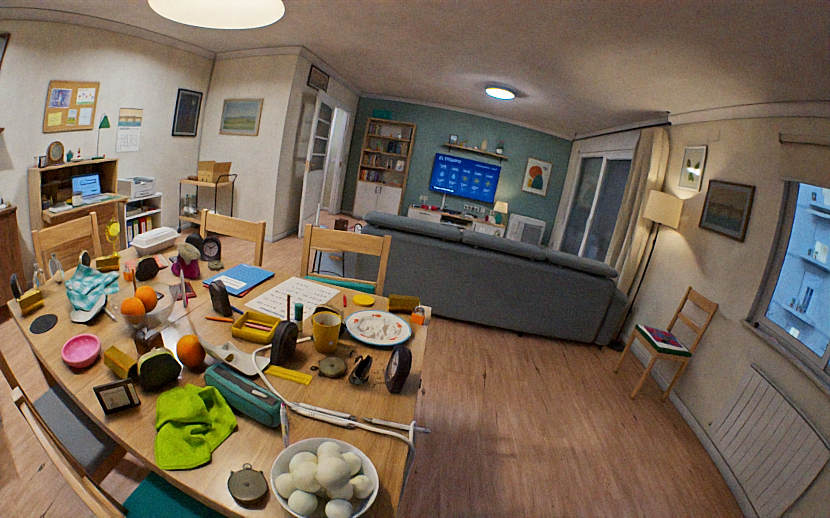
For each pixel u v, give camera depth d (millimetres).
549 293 2429
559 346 2552
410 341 903
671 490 1014
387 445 527
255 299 932
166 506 408
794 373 739
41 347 360
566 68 2301
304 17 2100
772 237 1112
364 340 830
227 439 436
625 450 1370
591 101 2949
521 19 1674
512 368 2134
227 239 3524
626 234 2828
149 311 654
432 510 1010
